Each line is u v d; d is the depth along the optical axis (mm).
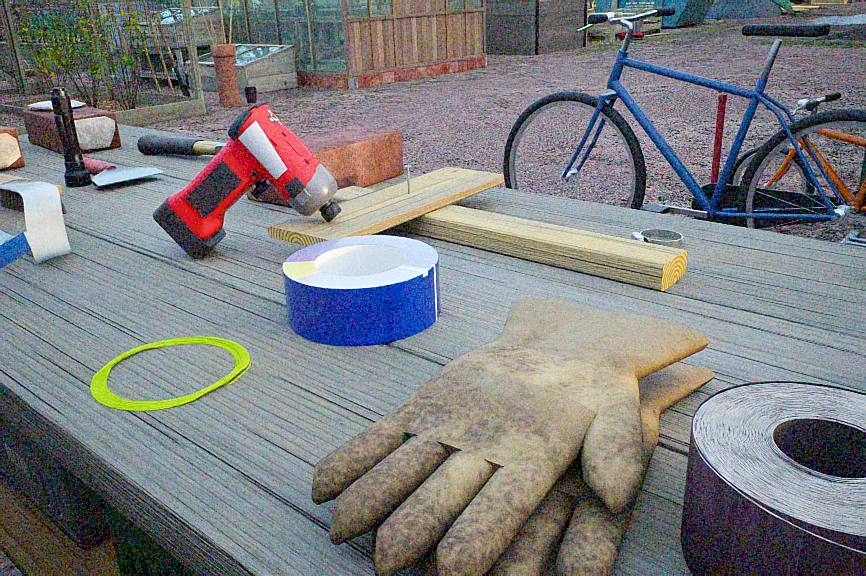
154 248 831
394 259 654
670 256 668
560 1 12170
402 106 7421
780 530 289
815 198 2578
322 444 459
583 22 12813
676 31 15517
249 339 603
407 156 5222
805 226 3453
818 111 6212
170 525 413
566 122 6201
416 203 821
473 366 440
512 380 419
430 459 382
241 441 466
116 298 697
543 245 726
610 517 357
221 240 848
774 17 18709
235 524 393
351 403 503
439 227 811
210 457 451
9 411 559
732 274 689
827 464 356
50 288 729
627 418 389
